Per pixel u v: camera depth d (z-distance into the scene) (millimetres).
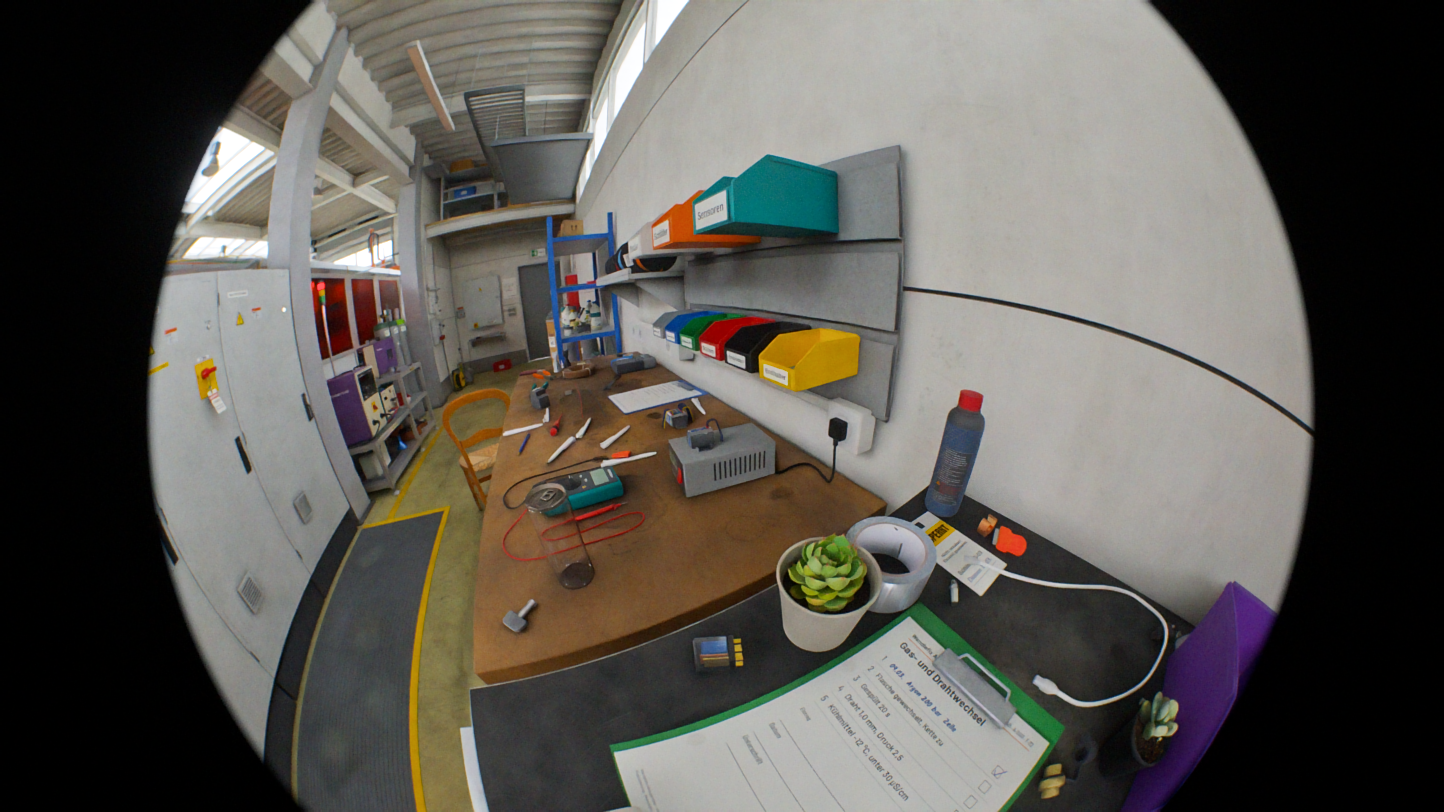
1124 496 224
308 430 972
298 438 854
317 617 595
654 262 1157
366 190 3868
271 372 605
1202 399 106
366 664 586
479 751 121
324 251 4584
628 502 632
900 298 504
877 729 166
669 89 1043
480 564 436
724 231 555
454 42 1011
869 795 114
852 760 145
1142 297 171
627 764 147
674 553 506
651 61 1132
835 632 226
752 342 748
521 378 1573
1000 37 157
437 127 2230
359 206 4535
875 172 447
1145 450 195
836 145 524
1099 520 259
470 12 741
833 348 557
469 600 1175
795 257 681
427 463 2380
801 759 153
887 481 636
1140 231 143
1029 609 229
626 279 1128
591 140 2493
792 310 735
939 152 361
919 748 140
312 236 3839
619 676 226
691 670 238
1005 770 89
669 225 657
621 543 524
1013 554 310
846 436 632
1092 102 111
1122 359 217
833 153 539
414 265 3085
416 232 2968
